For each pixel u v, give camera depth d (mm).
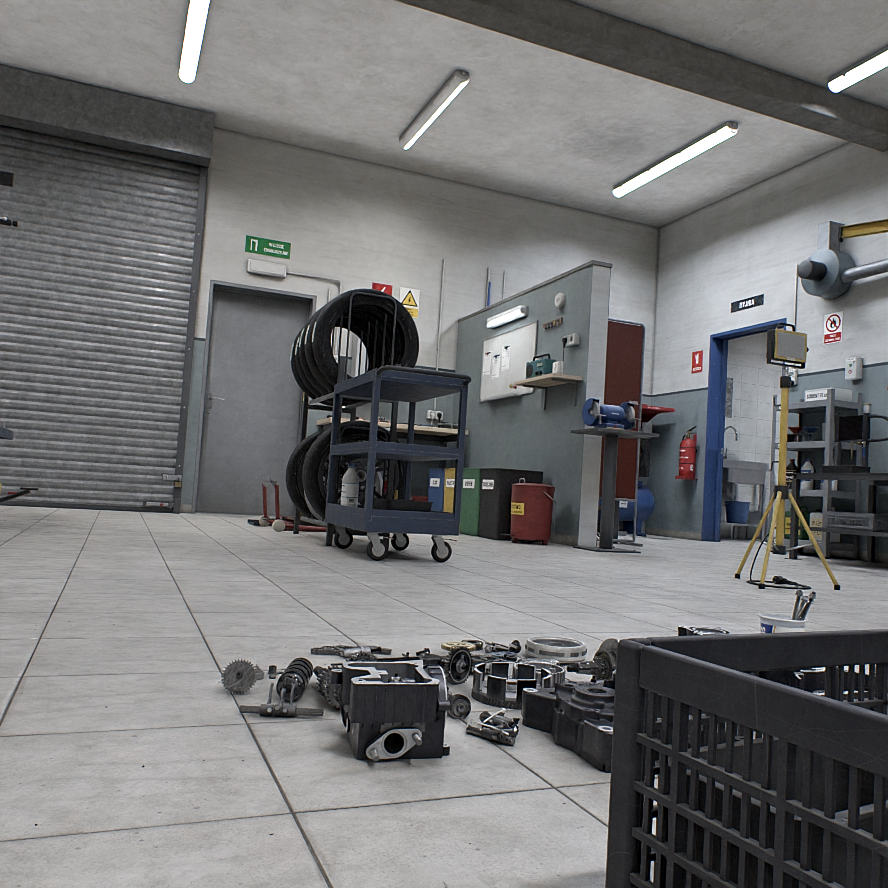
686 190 7705
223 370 7099
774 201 7229
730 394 9102
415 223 7681
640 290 8672
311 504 4301
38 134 6421
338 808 806
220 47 5669
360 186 7479
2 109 6077
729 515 8631
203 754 935
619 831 610
